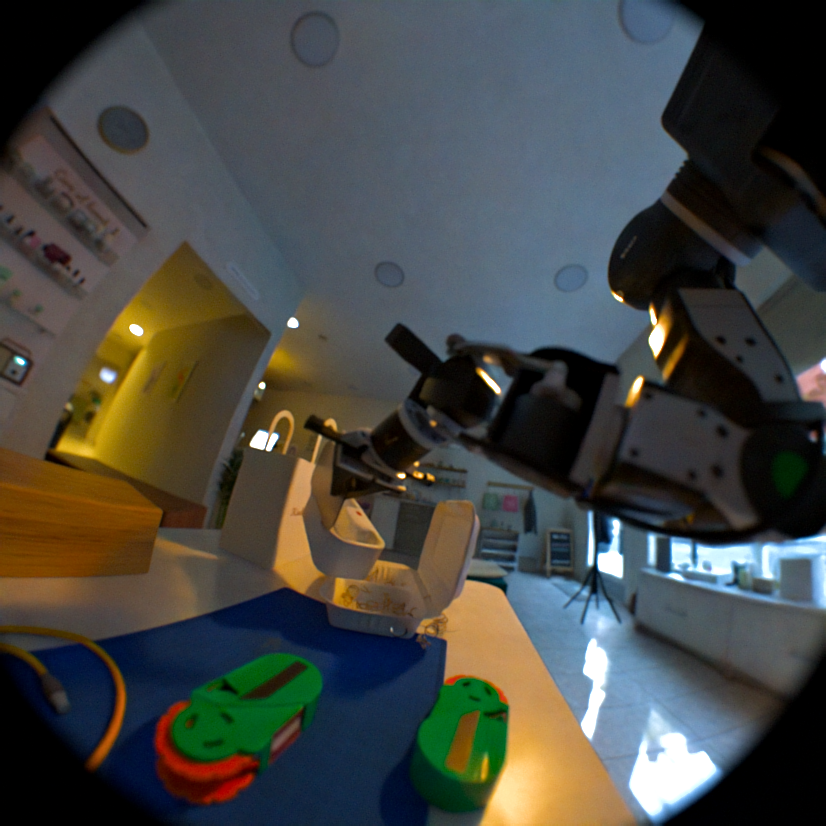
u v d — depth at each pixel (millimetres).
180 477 1668
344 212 1643
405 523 3643
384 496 3866
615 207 1144
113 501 161
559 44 449
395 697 135
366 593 329
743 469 55
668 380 135
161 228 968
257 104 847
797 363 528
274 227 1790
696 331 98
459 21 458
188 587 200
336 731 90
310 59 644
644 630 1087
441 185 1362
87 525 125
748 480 52
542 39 452
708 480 65
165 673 80
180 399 2113
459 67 677
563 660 939
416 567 2864
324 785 50
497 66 636
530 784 53
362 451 230
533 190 1247
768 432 52
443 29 505
